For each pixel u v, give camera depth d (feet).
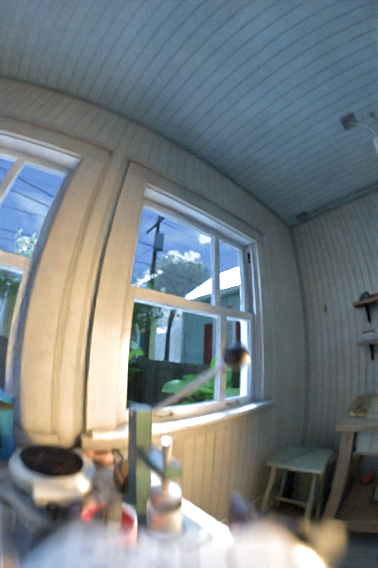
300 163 4.132
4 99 1.751
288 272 5.601
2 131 1.737
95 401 1.887
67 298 2.088
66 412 1.711
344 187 4.500
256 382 3.683
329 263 5.284
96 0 0.912
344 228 5.015
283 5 0.950
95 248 2.439
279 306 4.779
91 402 1.858
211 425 2.582
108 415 1.915
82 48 1.747
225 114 3.251
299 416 4.382
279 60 1.977
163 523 0.595
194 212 3.806
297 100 2.652
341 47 1.300
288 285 5.388
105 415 1.896
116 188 2.836
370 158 3.333
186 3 1.179
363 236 4.478
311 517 1.992
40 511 0.513
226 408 3.138
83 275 2.268
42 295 1.860
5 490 0.532
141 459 0.909
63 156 2.438
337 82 1.997
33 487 0.613
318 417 4.252
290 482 3.504
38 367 1.640
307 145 3.601
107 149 2.782
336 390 4.150
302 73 2.090
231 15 1.337
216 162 4.483
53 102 2.374
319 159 3.878
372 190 4.267
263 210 5.670
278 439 3.644
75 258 2.251
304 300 5.736
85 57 1.935
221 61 2.196
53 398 1.681
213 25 1.554
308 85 2.282
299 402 4.497
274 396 3.864
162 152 3.682
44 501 0.552
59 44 1.527
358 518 1.090
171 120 3.449
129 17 1.359
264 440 3.363
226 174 4.824
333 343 4.652
